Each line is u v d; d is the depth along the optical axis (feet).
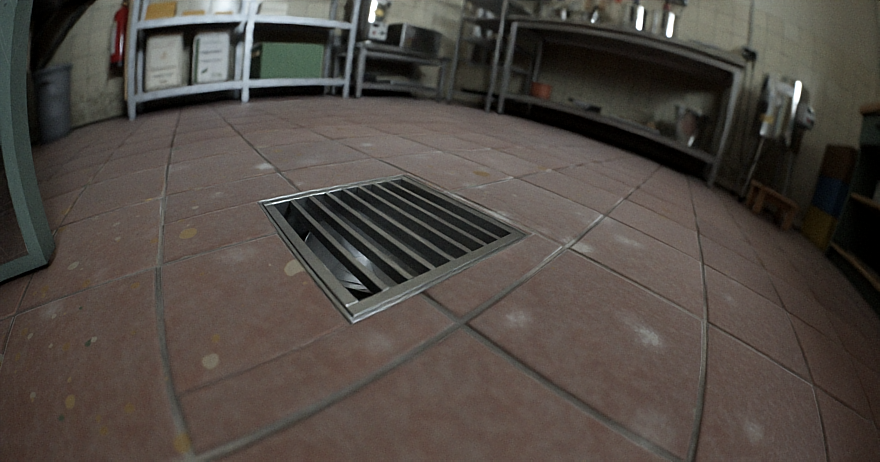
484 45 8.083
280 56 4.962
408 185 1.594
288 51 5.030
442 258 0.992
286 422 0.407
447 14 8.940
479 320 0.733
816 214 3.108
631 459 0.389
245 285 0.683
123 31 2.573
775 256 1.652
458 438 0.442
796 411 0.358
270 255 0.822
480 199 1.508
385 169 1.732
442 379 0.559
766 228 2.705
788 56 3.105
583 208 1.660
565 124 8.277
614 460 0.393
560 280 0.945
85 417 0.195
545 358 0.638
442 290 0.823
